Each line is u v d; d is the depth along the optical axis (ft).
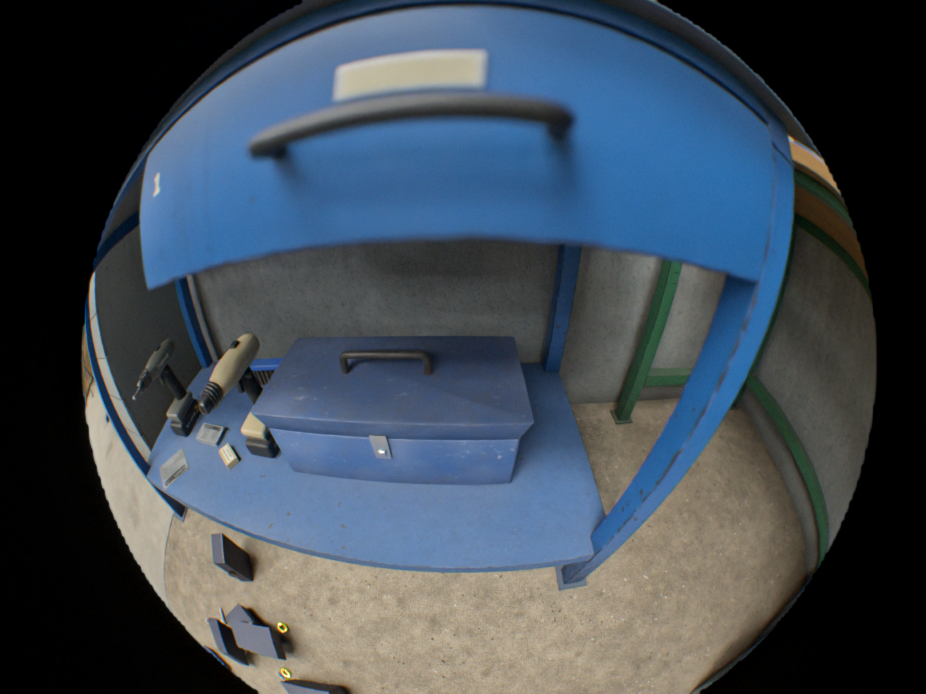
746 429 2.820
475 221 0.425
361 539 1.388
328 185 0.372
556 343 2.463
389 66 0.266
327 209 0.394
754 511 1.877
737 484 2.209
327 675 0.921
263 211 0.376
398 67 0.269
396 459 1.576
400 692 0.950
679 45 0.189
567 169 0.379
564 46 0.250
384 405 1.450
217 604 1.015
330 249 2.204
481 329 2.702
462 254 2.315
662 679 0.784
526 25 0.227
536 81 0.296
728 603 1.176
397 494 1.651
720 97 0.242
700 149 0.330
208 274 2.136
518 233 0.438
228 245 0.396
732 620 0.983
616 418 3.072
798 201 1.052
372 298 2.481
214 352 2.663
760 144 0.277
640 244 0.445
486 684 1.076
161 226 0.321
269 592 1.377
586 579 1.743
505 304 2.575
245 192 0.348
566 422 2.159
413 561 1.323
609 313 2.650
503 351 1.846
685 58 0.212
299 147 0.326
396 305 2.533
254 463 1.660
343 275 2.343
